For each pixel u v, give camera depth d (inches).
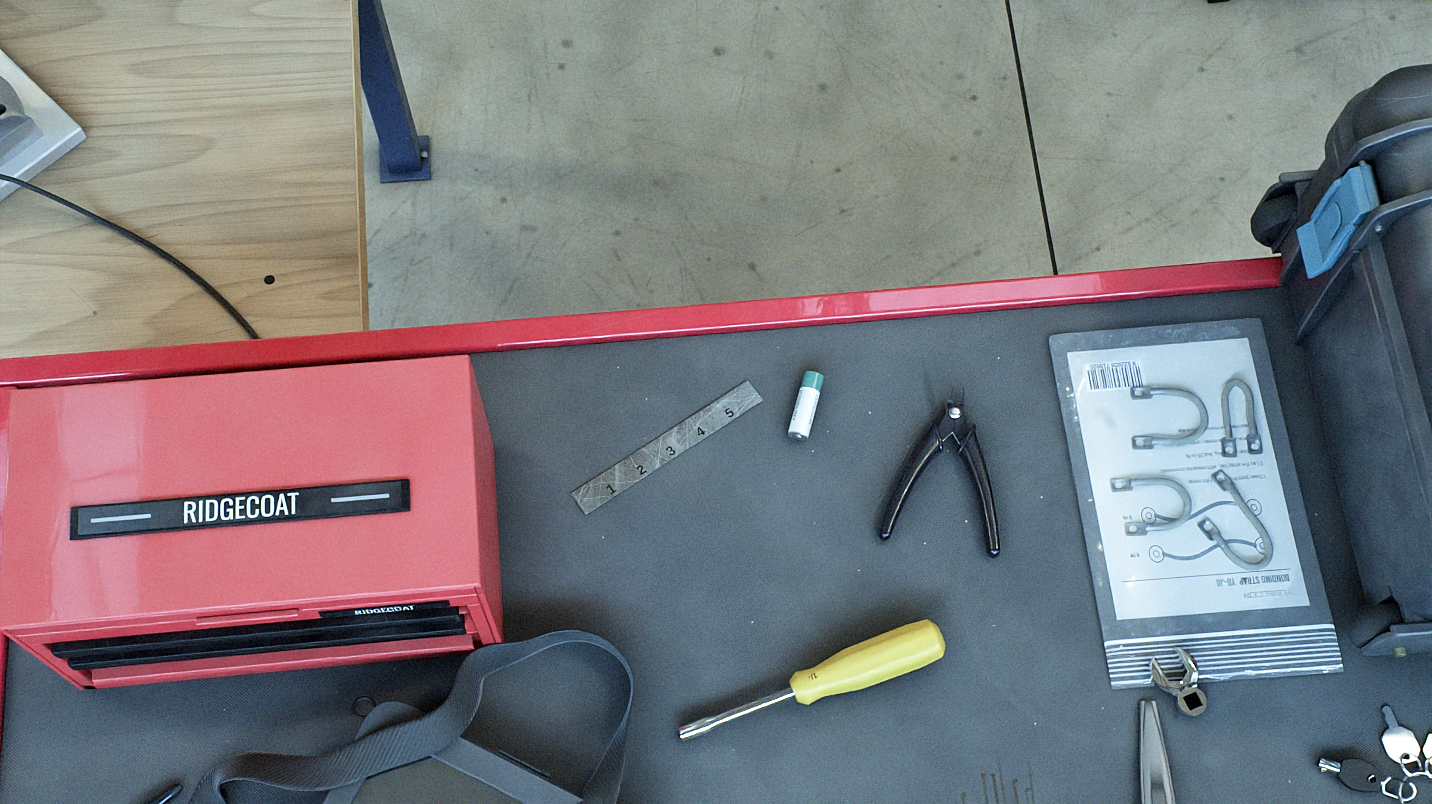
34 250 58.37
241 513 43.21
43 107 59.55
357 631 45.21
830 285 97.19
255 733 47.71
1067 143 100.36
